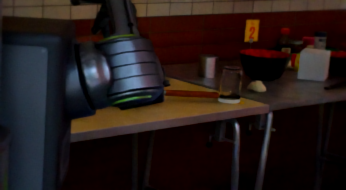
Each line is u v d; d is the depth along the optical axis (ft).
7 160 3.982
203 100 7.990
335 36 11.698
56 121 4.157
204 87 8.588
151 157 9.682
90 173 9.512
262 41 10.791
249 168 11.203
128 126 6.918
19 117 4.135
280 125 11.398
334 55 9.964
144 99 4.486
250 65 9.023
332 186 12.467
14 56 4.062
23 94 4.107
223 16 10.252
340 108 12.150
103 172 9.629
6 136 3.911
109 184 9.727
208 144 8.316
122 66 4.371
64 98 4.275
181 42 9.919
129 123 6.962
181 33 9.886
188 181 10.533
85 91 4.324
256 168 11.292
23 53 4.059
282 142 11.508
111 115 7.192
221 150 10.780
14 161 4.190
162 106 7.640
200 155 10.560
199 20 10.019
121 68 4.369
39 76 4.086
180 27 9.855
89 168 9.486
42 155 4.183
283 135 11.487
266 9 10.700
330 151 12.237
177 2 9.737
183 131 10.277
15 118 4.136
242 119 10.894
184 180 10.484
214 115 7.536
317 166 11.505
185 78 8.990
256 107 7.872
